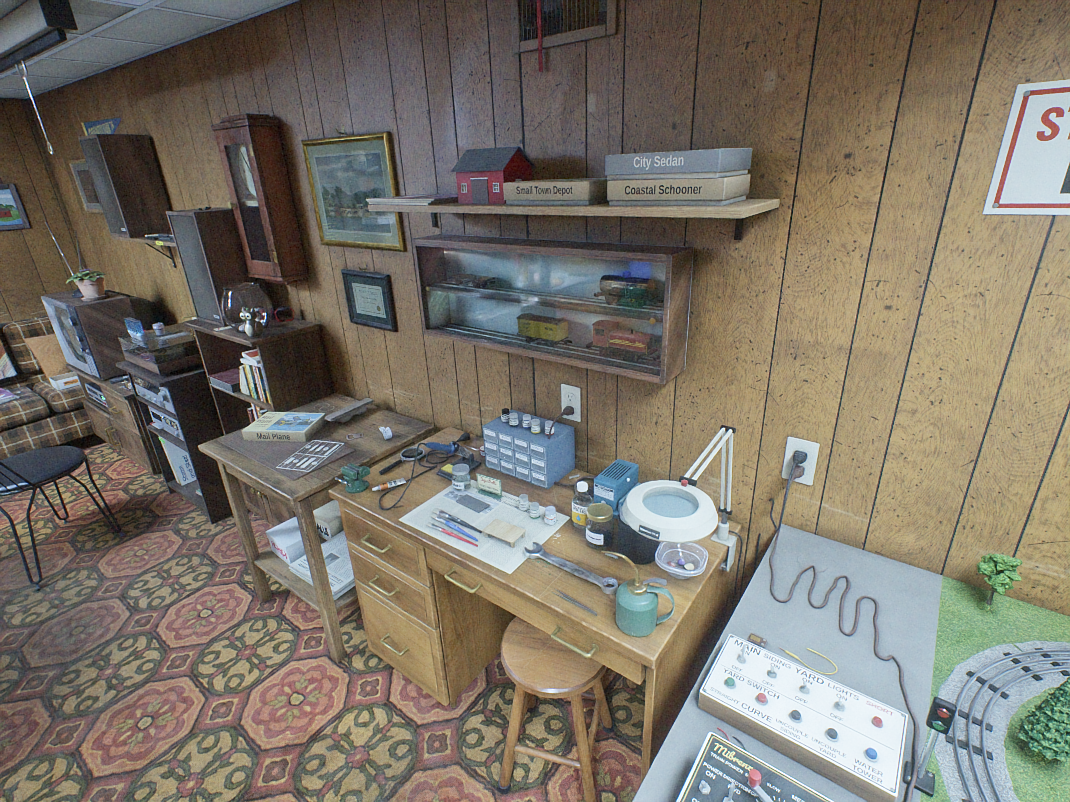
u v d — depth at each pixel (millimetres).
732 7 1100
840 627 1073
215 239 2304
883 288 1102
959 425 1102
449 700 1749
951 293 1040
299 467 1851
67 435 3596
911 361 1115
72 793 1637
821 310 1184
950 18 920
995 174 948
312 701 1879
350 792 1600
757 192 1183
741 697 905
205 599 2356
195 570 2533
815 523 1351
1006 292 992
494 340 1677
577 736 1455
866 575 1208
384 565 1670
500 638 1908
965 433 1101
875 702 889
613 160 1143
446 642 1664
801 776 827
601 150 1365
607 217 1416
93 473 3422
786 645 1045
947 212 1004
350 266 2153
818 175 1105
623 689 1870
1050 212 924
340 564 2131
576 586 1268
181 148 2656
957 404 1092
